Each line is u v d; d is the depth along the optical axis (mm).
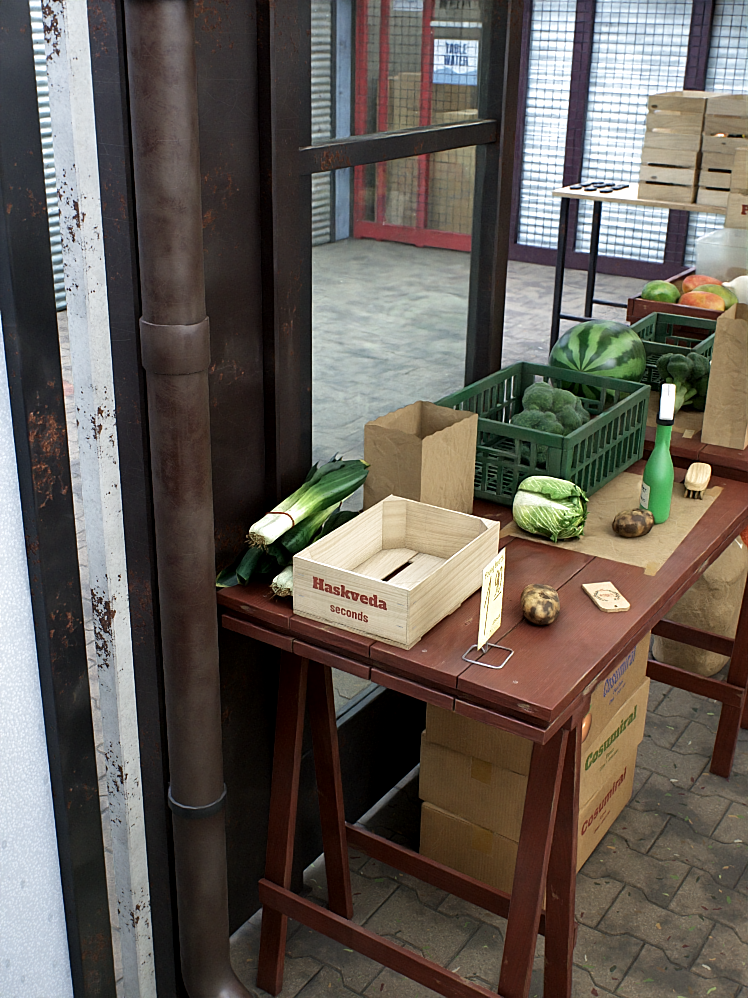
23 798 1770
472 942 2396
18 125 1446
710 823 2757
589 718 2391
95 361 1656
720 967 2346
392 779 2814
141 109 1531
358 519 1974
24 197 1478
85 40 1511
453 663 1735
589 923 2451
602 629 1837
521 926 1906
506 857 2450
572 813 1930
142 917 2056
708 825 2751
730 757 2899
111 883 2537
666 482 2176
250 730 2256
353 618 1804
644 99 7898
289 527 1888
